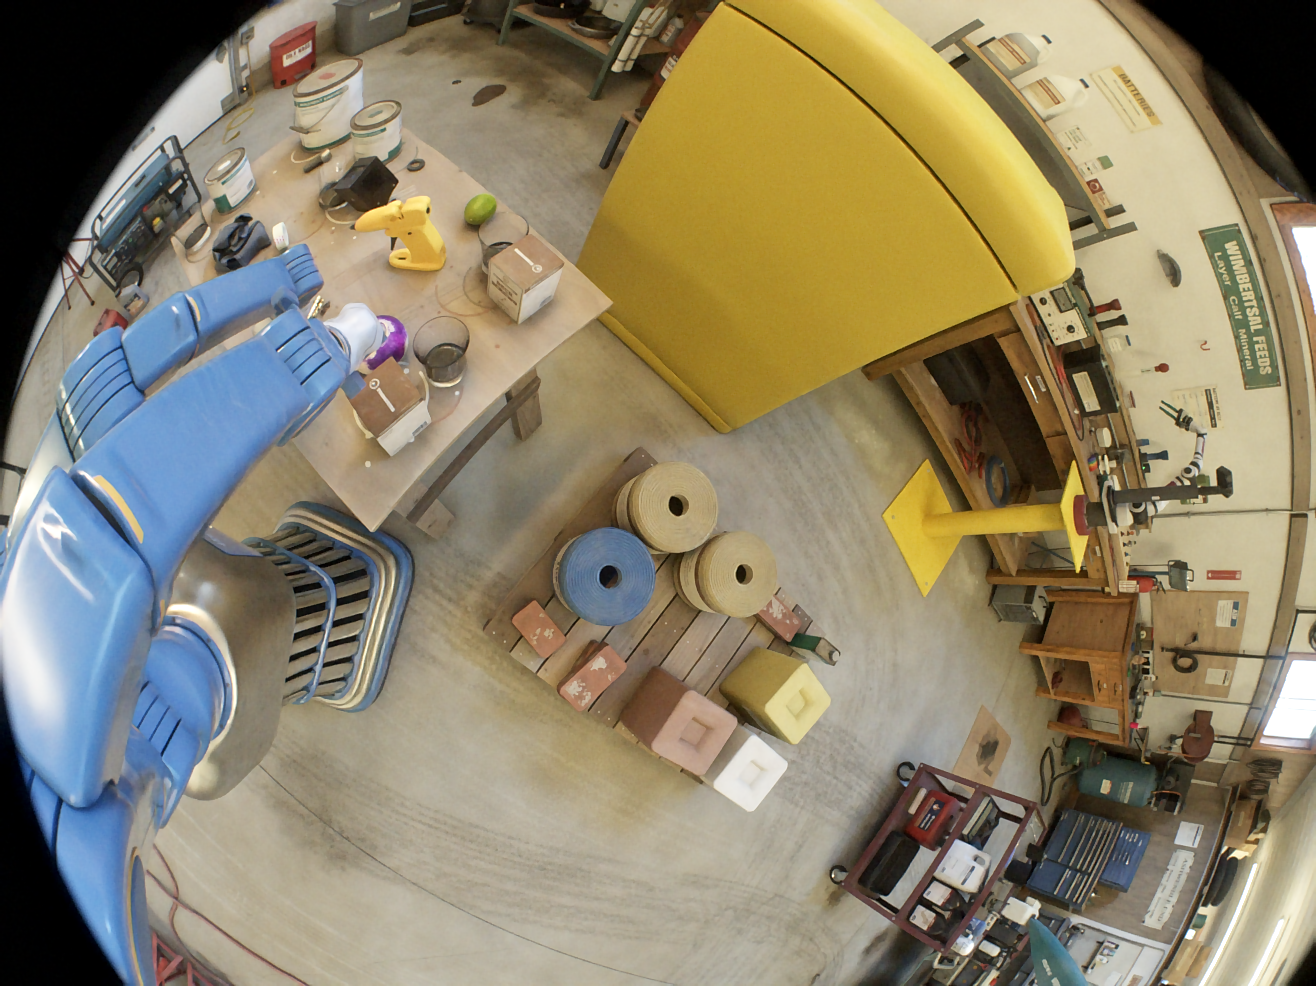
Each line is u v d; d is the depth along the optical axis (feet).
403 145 1.528
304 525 2.723
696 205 2.669
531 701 4.360
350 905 3.115
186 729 0.551
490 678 4.171
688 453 5.161
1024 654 9.290
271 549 2.033
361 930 3.110
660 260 3.368
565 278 2.153
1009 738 9.131
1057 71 1.511
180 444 0.241
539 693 4.401
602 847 4.656
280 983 2.091
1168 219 2.112
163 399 0.207
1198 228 1.763
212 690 0.795
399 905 3.437
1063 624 8.547
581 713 4.601
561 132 4.171
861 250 2.359
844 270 2.575
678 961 5.081
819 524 6.044
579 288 2.194
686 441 5.148
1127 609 7.198
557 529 4.498
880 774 6.769
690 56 1.474
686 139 2.141
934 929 4.410
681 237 3.028
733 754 4.015
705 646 4.826
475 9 2.355
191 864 1.855
